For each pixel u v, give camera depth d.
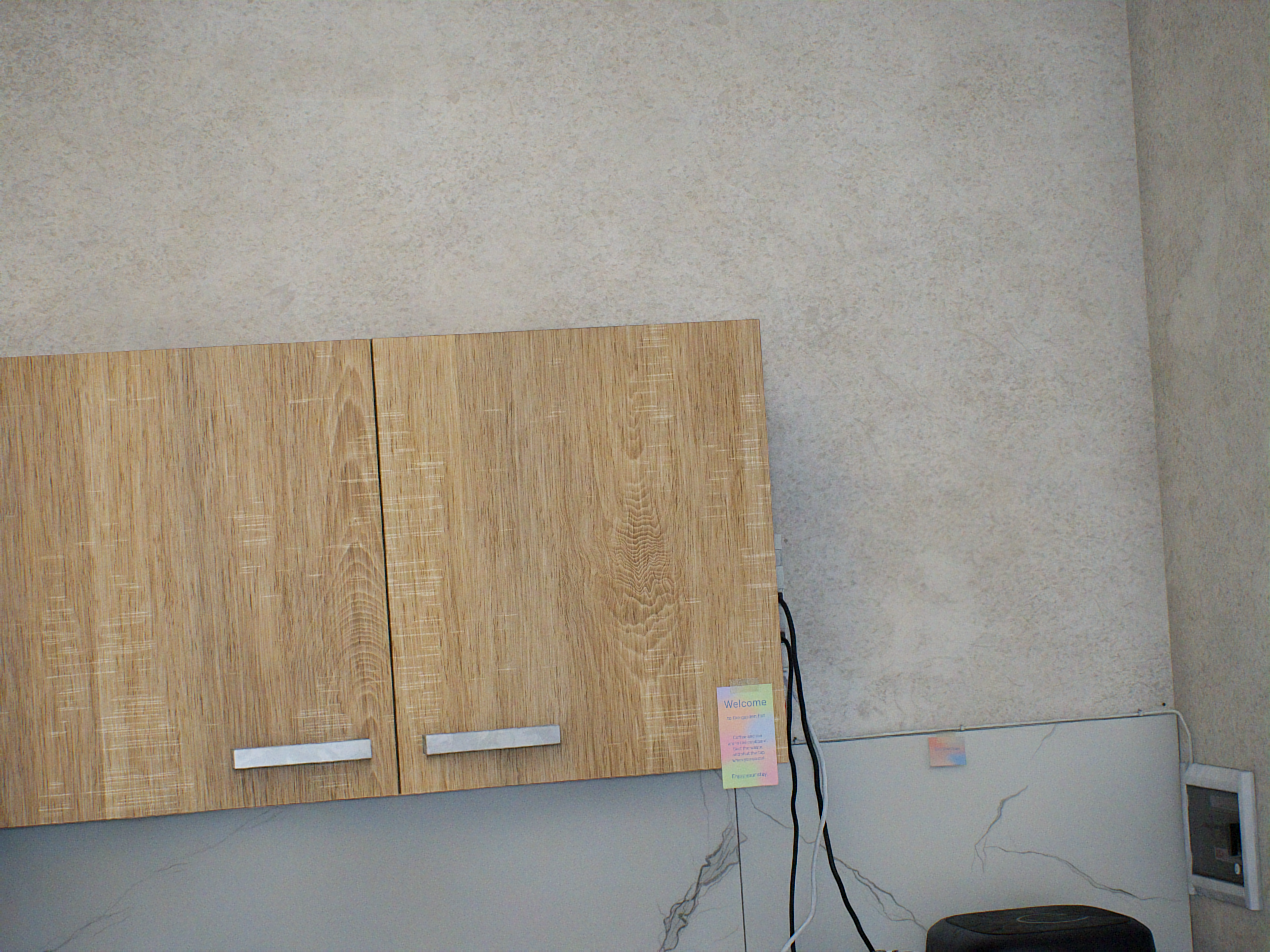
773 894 4.216
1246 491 4.077
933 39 4.318
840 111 4.285
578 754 3.848
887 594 4.277
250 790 3.758
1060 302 4.346
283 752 3.738
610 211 4.209
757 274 4.251
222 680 3.755
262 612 3.768
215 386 3.764
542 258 4.186
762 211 4.256
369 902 4.095
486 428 3.836
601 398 3.869
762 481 3.911
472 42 4.175
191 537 3.752
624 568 3.868
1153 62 4.298
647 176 4.222
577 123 4.203
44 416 3.719
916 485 4.292
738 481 3.904
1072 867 4.311
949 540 4.300
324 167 4.126
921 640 4.286
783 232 4.261
